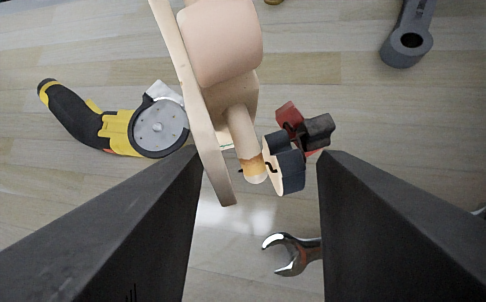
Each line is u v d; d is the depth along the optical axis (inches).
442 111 9.19
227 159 11.34
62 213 13.26
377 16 10.83
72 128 12.61
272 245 9.61
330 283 2.70
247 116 3.46
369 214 1.99
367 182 2.14
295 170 3.33
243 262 10.10
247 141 3.43
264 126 11.20
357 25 11.01
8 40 18.64
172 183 2.38
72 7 17.29
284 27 12.08
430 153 9.00
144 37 14.57
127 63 14.45
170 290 2.61
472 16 9.62
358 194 2.22
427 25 9.41
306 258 9.14
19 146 15.42
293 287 9.35
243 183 10.87
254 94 3.27
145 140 10.88
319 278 9.16
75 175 13.60
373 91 10.15
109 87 14.40
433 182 8.76
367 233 2.00
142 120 11.43
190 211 3.33
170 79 13.29
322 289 9.05
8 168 15.26
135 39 14.73
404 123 9.51
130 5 15.60
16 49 18.03
